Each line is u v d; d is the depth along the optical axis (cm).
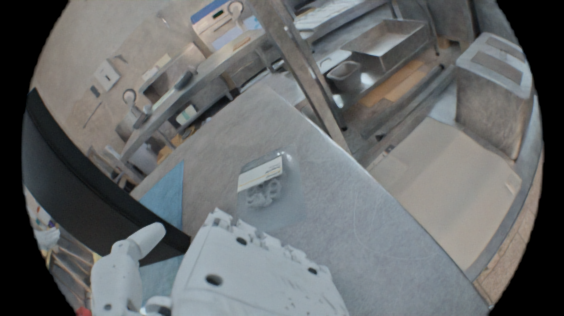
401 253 13.9
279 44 50.4
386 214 16.9
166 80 240.4
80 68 178.6
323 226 19.5
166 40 217.5
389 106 112.0
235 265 7.2
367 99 125.3
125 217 19.7
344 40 209.1
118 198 19.2
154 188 46.0
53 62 144.6
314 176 24.2
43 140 11.5
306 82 58.1
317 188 22.8
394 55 102.6
